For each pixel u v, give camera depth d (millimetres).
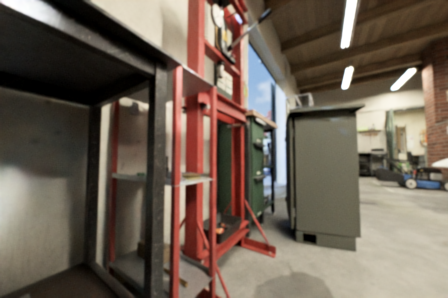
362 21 3459
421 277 982
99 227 840
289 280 955
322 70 5781
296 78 6364
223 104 1105
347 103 7012
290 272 1022
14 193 615
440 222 1833
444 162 2362
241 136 1348
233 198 1394
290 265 1089
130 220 972
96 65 513
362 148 6675
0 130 592
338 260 1144
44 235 678
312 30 3977
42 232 673
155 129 465
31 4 276
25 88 585
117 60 399
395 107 6138
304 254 1214
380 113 6413
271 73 4448
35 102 665
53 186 703
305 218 1362
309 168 1370
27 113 646
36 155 664
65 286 592
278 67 4154
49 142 696
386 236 1499
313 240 1422
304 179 1378
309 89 7215
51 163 699
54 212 704
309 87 7165
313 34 3976
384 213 2129
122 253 931
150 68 462
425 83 4586
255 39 3178
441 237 1483
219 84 1735
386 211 2210
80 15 333
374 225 1745
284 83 4728
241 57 1381
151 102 478
